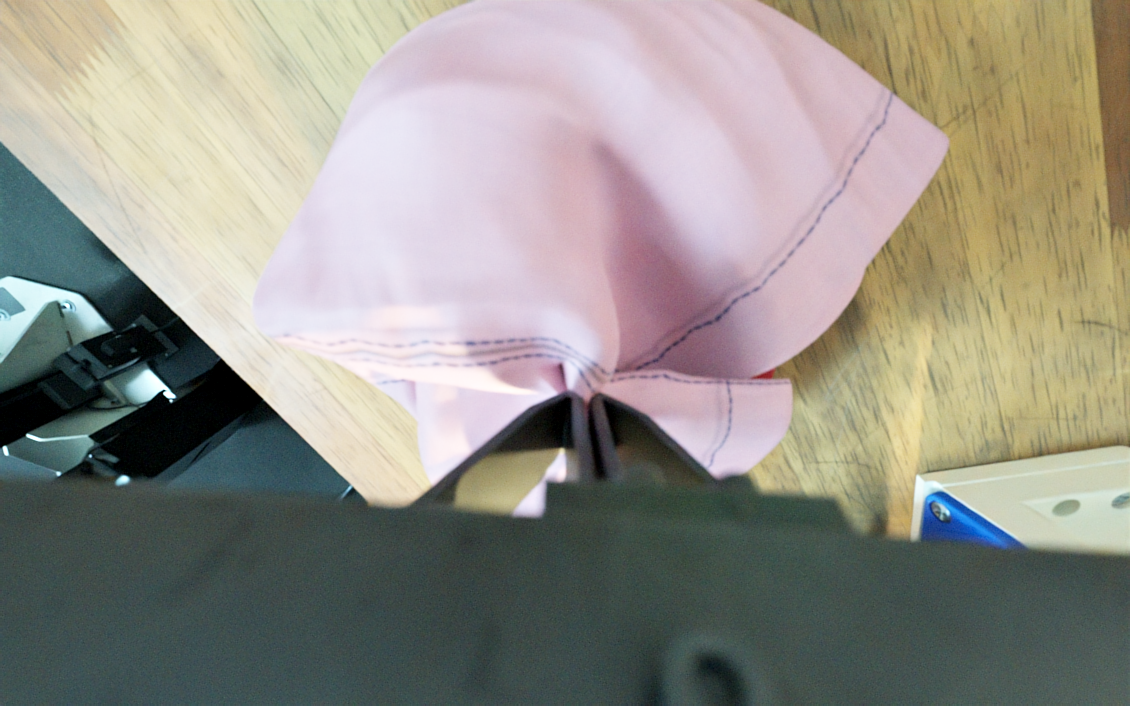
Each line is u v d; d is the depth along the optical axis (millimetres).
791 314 104
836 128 95
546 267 77
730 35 82
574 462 65
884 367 169
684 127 82
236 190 156
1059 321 157
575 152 77
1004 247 147
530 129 70
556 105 71
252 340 184
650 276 108
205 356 1182
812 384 175
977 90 128
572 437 75
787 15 123
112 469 862
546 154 72
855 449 187
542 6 73
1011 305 155
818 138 93
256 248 165
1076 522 168
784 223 95
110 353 1000
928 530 191
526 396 112
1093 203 139
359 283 77
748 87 84
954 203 142
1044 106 129
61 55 141
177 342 1168
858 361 169
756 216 93
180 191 158
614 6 74
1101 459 174
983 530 163
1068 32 121
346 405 196
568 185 77
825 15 123
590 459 60
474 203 70
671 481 77
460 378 87
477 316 80
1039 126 131
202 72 140
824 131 94
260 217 160
